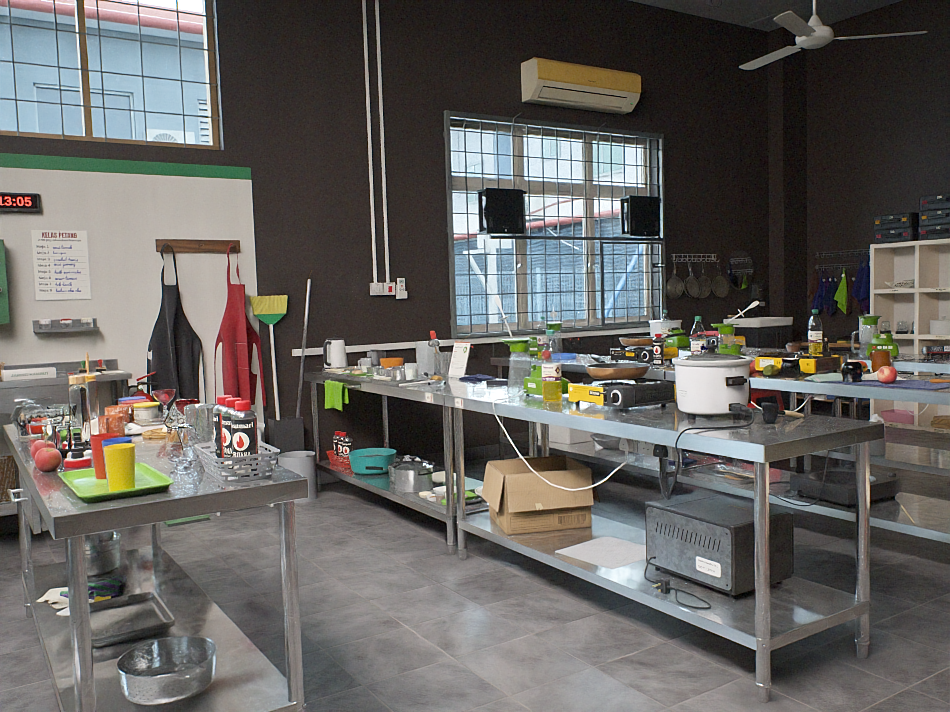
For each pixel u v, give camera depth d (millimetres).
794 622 2605
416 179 6036
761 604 2478
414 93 5997
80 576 1892
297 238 5569
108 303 4951
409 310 6052
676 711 2471
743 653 2850
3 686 2784
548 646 2958
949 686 2571
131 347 5032
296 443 5470
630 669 2756
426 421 6169
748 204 7998
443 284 6197
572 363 5487
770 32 8011
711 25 7618
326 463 5437
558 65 6412
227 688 2281
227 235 5315
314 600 3492
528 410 3365
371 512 4920
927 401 3485
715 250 7777
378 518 4778
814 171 8121
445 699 2591
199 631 2689
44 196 4745
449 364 4865
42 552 4323
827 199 8022
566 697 2578
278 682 2307
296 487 2135
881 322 7421
